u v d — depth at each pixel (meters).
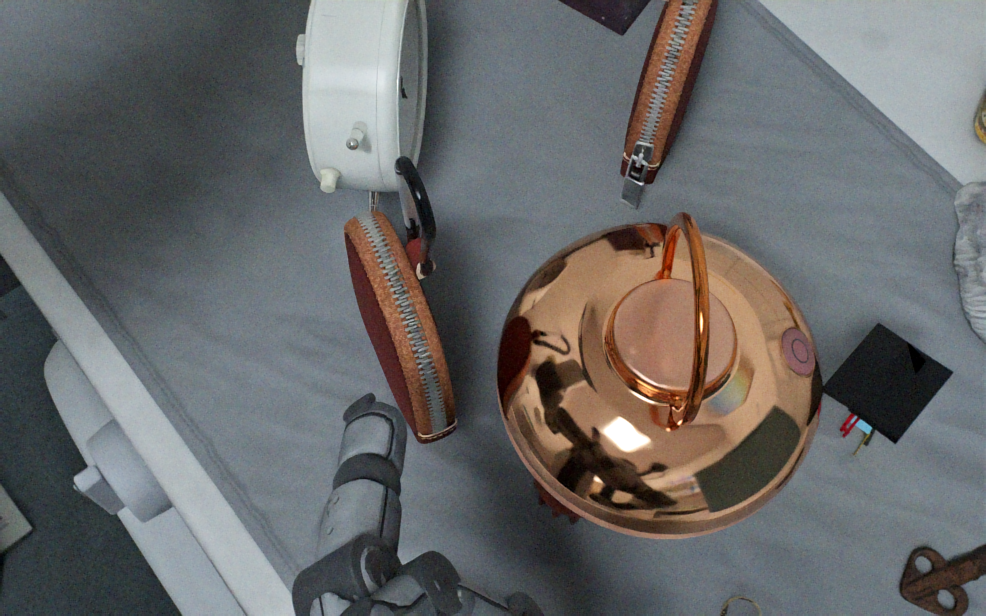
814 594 0.414
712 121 0.502
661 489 0.353
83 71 0.511
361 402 0.307
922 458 0.437
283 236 0.476
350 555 0.255
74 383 0.667
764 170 0.492
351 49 0.408
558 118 0.503
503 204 0.483
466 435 0.439
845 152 0.496
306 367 0.450
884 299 0.466
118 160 0.491
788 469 0.364
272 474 0.431
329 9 0.413
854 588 0.415
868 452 0.437
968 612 0.413
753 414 0.356
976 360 0.454
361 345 0.455
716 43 0.521
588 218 0.481
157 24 0.522
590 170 0.491
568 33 0.523
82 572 1.251
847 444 0.439
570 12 0.528
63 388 0.674
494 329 0.458
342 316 0.460
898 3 0.532
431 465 0.433
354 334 0.457
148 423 0.441
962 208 0.481
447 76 0.512
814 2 0.532
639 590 0.414
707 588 0.415
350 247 0.388
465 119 0.502
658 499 0.354
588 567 0.417
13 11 0.524
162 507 0.502
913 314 0.463
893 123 0.502
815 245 0.476
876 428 0.380
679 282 0.364
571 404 0.359
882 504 0.429
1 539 1.259
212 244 0.474
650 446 0.351
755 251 0.475
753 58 0.517
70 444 1.313
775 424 0.358
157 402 0.444
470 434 0.439
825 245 0.476
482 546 0.420
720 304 0.361
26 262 0.471
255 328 0.457
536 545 0.421
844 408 0.445
